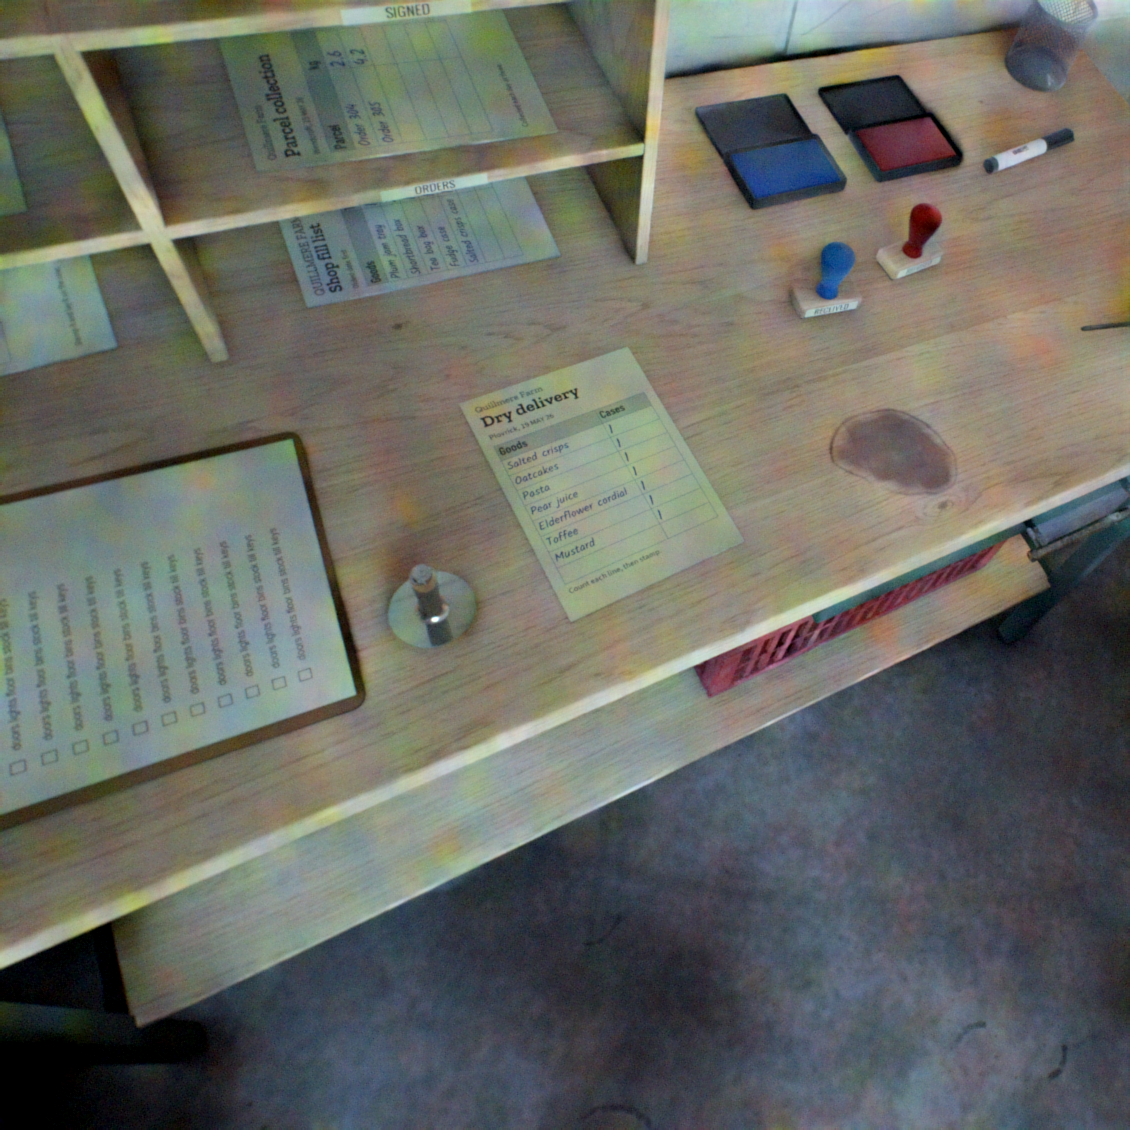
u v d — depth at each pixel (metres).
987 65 1.225
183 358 0.760
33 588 0.647
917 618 1.550
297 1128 1.233
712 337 0.900
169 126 0.690
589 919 1.433
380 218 0.872
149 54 0.718
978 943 1.553
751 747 1.622
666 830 1.523
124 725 0.620
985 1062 1.468
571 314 0.874
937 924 1.552
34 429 0.704
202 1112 1.218
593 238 0.924
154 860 0.591
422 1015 1.324
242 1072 1.247
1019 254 1.062
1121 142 1.213
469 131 0.755
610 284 0.902
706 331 0.902
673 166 0.999
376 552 0.721
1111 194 1.155
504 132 0.763
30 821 0.585
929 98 1.162
